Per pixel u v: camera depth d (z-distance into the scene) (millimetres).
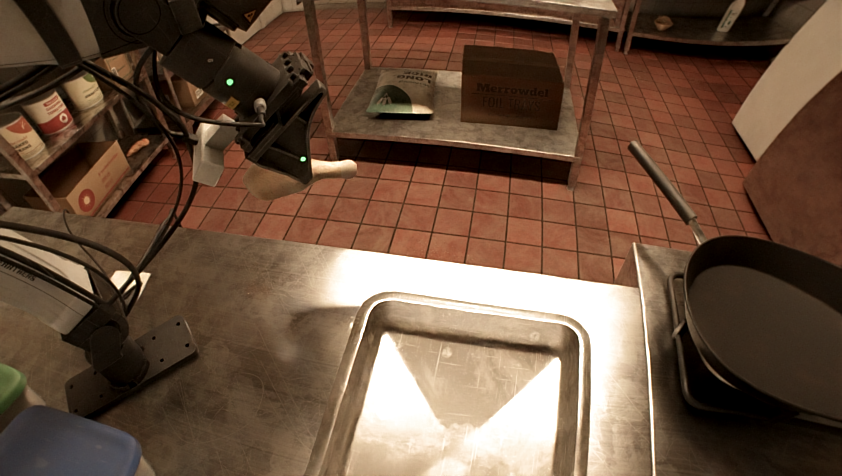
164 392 501
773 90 1973
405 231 1896
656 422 452
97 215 1908
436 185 2073
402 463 435
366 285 590
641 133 2304
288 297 585
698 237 526
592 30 3386
